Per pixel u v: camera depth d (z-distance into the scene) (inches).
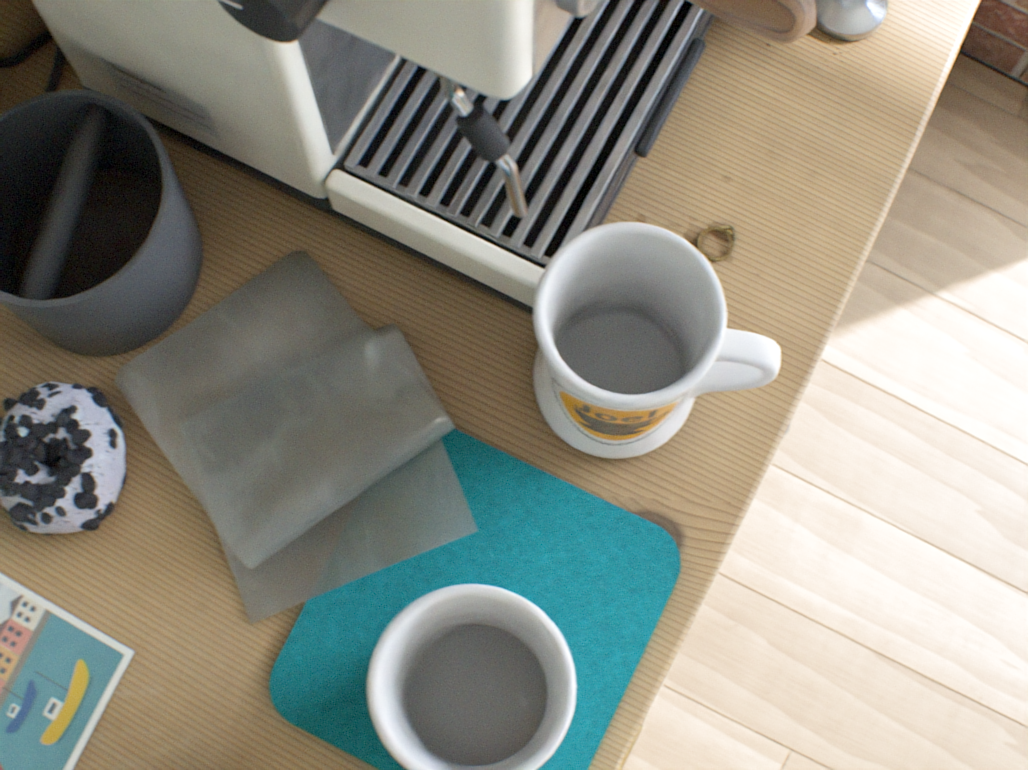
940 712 61.91
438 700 26.89
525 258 27.98
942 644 62.80
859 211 30.29
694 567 28.10
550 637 22.88
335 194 28.29
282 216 30.30
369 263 29.97
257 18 19.38
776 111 30.98
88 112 27.05
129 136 28.18
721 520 28.37
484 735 26.69
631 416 25.65
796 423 65.83
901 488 64.91
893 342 66.95
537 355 28.56
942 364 66.63
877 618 63.18
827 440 65.59
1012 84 71.01
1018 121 70.38
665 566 27.91
